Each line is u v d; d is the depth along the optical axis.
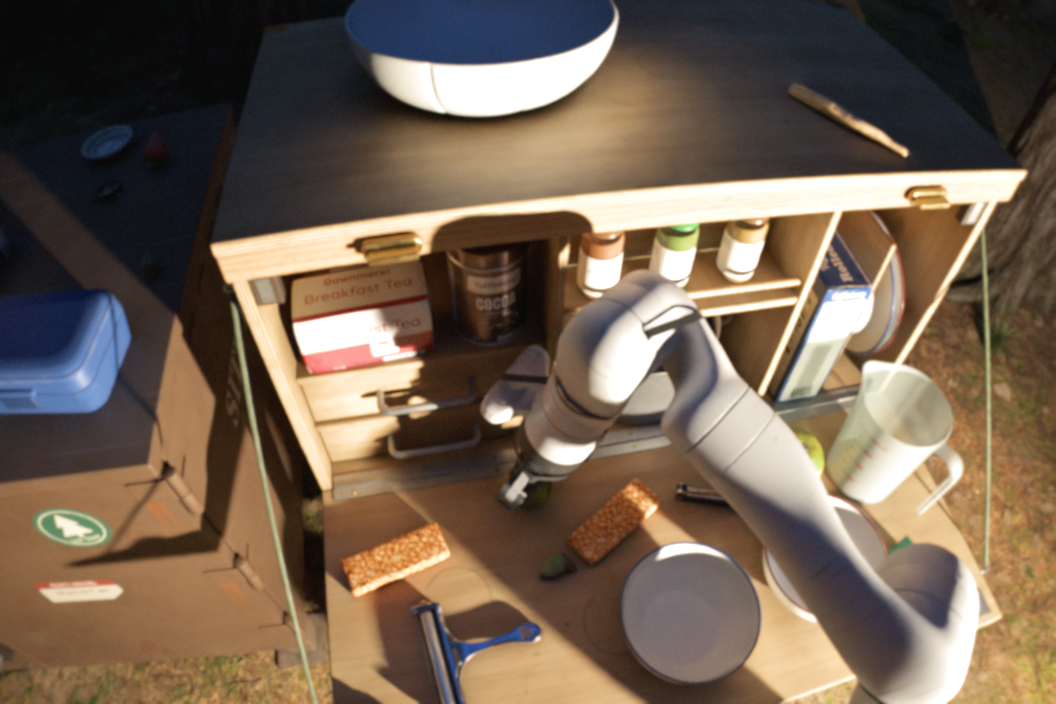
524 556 0.746
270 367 0.610
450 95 0.525
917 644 0.388
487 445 0.839
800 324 0.796
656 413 0.848
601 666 0.668
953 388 1.824
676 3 0.792
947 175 0.577
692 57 0.688
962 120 0.649
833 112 0.611
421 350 0.698
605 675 0.662
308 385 0.696
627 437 0.851
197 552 0.834
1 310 0.665
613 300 0.477
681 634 0.688
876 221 0.773
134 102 2.787
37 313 0.663
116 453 0.638
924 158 0.588
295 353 0.694
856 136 0.603
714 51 0.703
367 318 0.642
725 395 0.454
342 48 0.685
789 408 0.885
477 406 0.776
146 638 1.040
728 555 0.688
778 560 0.450
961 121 0.647
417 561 0.722
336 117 0.589
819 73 0.687
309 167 0.537
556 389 0.546
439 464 0.818
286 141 0.564
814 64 0.702
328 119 0.587
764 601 0.714
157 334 0.745
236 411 1.015
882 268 0.773
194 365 0.850
